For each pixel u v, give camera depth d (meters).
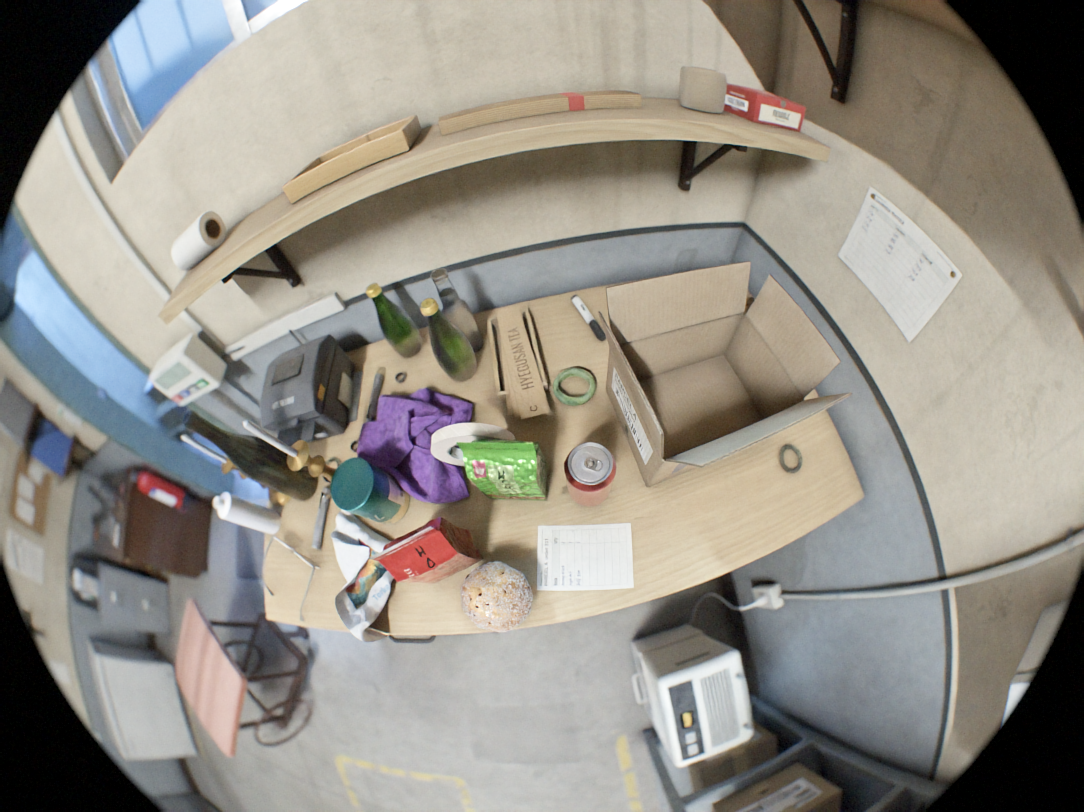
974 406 0.156
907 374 0.285
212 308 0.476
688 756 0.406
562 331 0.655
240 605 1.101
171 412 1.625
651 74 0.324
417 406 0.545
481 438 0.430
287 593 0.422
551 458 0.521
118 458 0.750
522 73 0.315
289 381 0.511
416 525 0.485
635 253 0.662
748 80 0.308
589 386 0.582
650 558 0.421
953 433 0.197
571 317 0.673
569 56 0.297
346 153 0.253
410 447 0.510
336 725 0.785
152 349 0.457
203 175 0.251
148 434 0.886
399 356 0.678
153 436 0.923
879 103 0.139
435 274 0.493
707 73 0.241
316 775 0.552
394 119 0.335
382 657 1.015
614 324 0.441
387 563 0.330
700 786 0.409
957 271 0.148
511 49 0.278
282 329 0.591
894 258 0.256
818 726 0.335
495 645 1.043
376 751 0.728
